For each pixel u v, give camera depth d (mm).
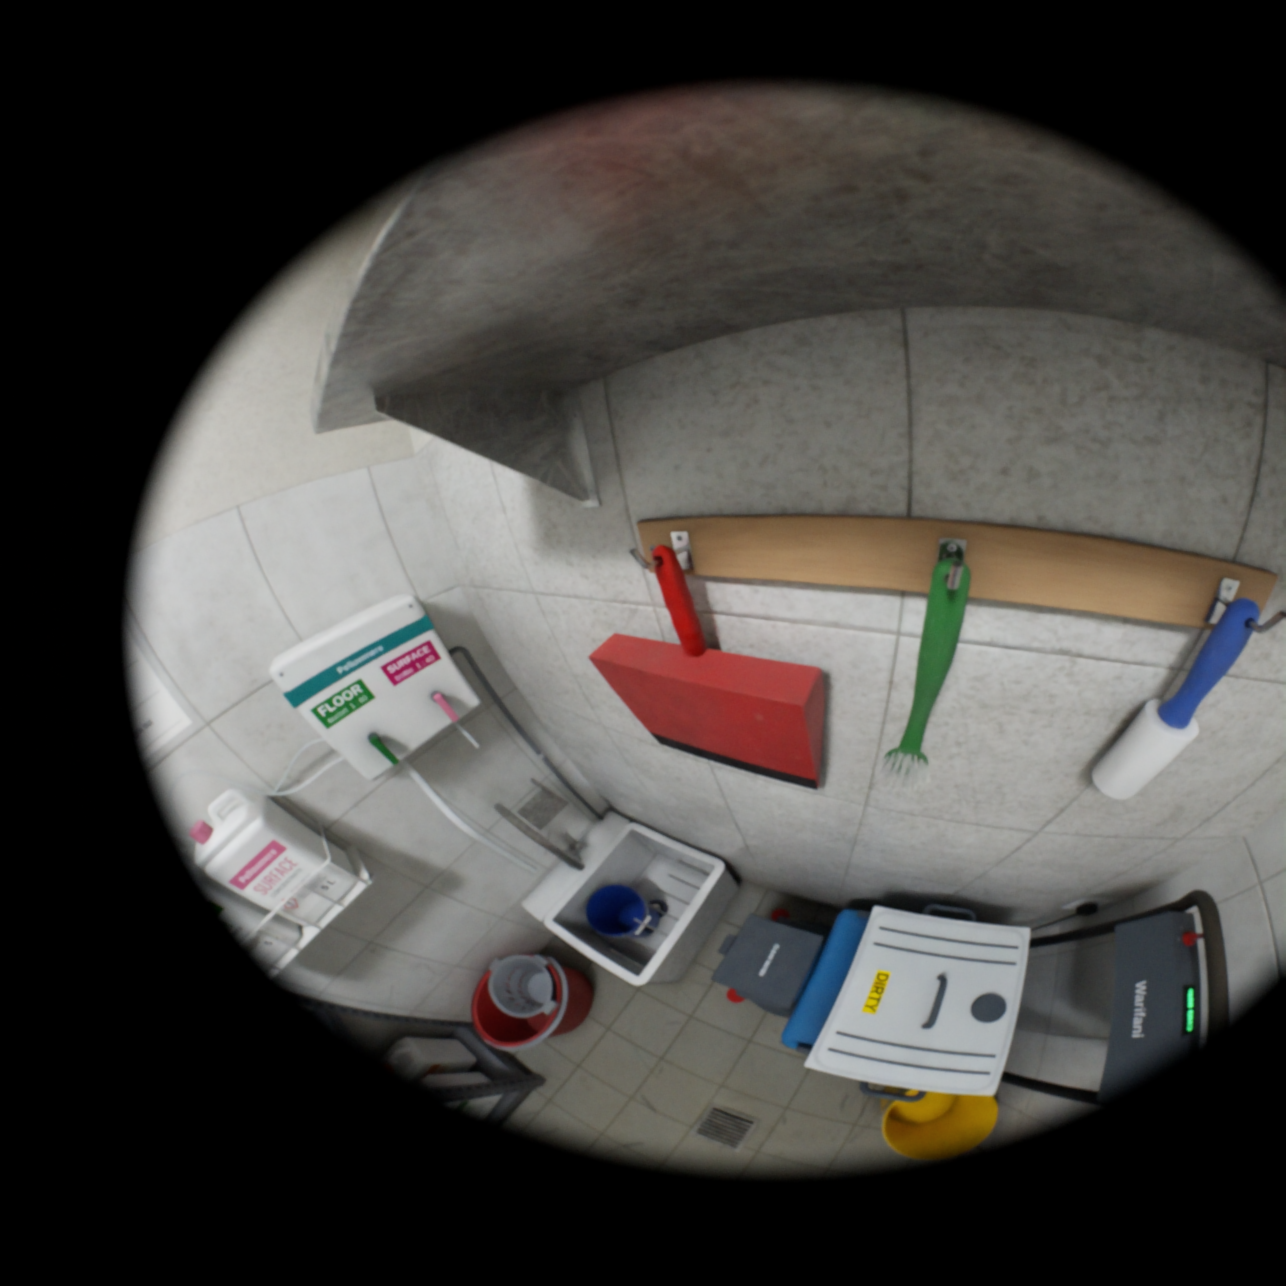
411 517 465
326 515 313
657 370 219
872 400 187
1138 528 159
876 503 227
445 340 93
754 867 872
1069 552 179
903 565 231
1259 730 158
